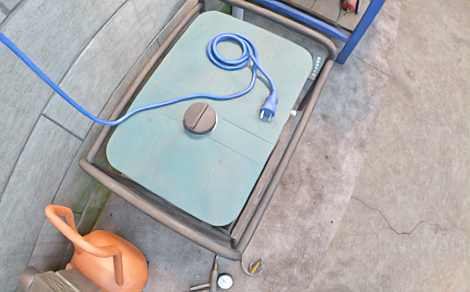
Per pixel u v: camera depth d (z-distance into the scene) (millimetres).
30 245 548
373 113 1121
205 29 689
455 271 921
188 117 590
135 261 682
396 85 1169
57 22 382
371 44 1233
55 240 676
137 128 605
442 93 1185
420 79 1194
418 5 1383
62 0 362
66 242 751
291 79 658
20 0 285
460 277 912
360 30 929
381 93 1153
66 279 483
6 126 368
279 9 1055
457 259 938
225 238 915
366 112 1120
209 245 509
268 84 650
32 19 323
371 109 1126
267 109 597
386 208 1003
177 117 616
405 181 1038
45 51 392
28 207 508
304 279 921
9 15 283
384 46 1238
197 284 901
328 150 1063
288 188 1015
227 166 591
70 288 465
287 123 1086
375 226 981
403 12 1339
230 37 667
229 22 699
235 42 681
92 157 605
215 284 882
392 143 1083
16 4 282
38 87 418
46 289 407
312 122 1093
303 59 676
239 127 617
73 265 594
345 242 961
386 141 1084
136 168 580
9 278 489
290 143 635
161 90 634
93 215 896
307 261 941
